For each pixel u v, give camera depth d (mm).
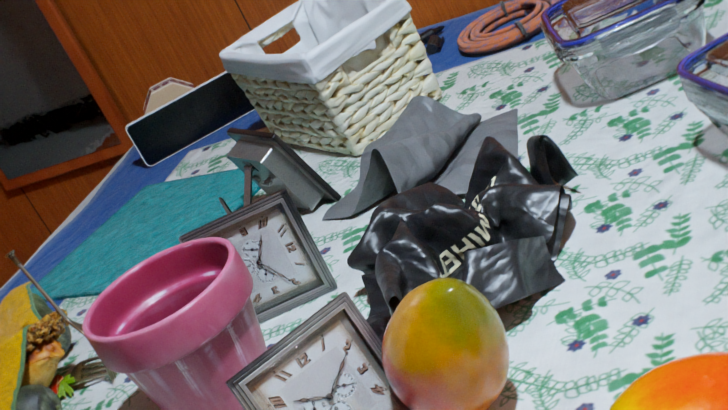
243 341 987
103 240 1553
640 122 1166
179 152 1756
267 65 1421
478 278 935
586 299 938
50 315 1181
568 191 1108
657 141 1116
